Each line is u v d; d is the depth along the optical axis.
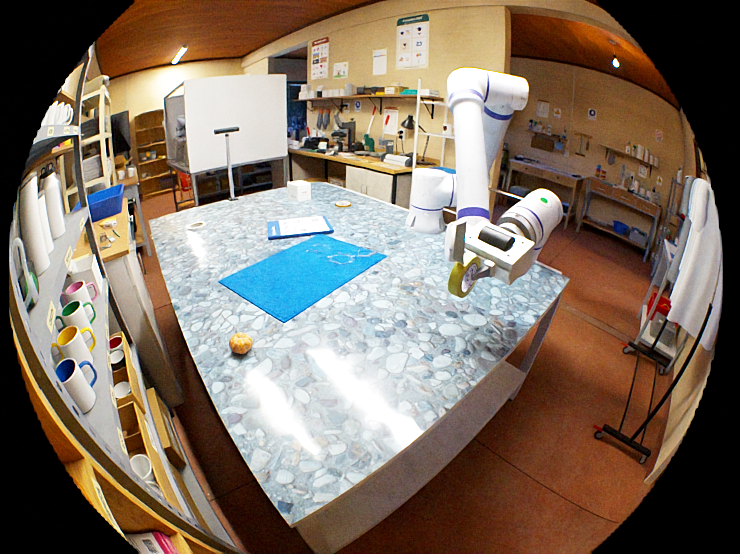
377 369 0.717
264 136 3.029
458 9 1.952
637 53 1.395
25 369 0.132
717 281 0.524
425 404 0.627
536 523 0.863
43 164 0.842
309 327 0.844
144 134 4.603
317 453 0.517
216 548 0.572
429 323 0.875
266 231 1.441
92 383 0.461
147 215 4.101
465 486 1.091
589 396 1.455
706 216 0.583
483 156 0.775
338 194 2.029
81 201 0.747
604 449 1.113
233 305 0.915
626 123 3.084
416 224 1.465
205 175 4.453
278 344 0.778
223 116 2.622
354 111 3.383
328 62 3.411
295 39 3.689
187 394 1.449
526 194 4.576
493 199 2.570
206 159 2.697
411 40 2.448
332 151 3.030
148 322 1.136
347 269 1.128
